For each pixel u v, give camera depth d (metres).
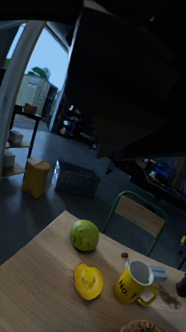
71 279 0.305
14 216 1.310
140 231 2.162
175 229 2.720
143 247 1.780
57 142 5.560
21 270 0.260
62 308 0.221
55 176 2.335
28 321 0.158
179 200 2.922
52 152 4.046
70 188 2.326
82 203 2.259
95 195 2.743
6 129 1.226
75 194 2.401
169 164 9.315
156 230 0.802
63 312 0.212
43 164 1.863
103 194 2.952
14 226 1.195
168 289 0.348
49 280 0.275
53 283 0.272
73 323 0.195
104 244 0.489
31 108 1.696
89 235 0.402
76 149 5.919
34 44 1.057
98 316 0.228
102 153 0.087
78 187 2.380
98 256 0.422
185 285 0.319
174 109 0.066
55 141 5.568
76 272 0.296
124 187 4.028
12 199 1.523
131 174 3.316
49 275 0.288
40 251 0.343
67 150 5.072
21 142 1.791
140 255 0.495
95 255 0.421
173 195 2.950
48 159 3.377
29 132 5.037
